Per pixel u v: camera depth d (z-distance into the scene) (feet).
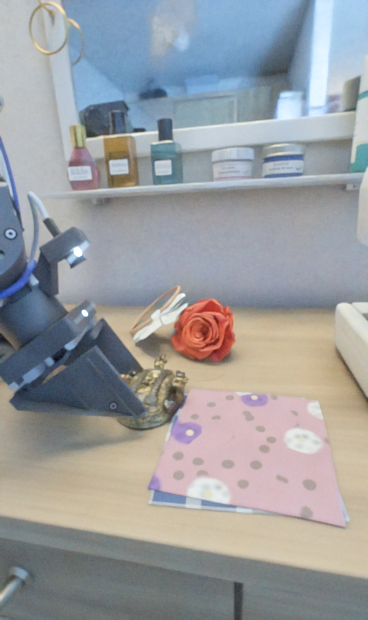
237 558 0.578
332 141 1.623
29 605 0.853
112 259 2.080
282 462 0.770
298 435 0.854
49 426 0.948
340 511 0.639
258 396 1.032
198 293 2.042
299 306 1.941
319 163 1.667
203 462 0.782
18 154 1.968
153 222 1.945
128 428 0.923
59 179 1.970
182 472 0.755
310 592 0.570
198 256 1.961
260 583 0.588
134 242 2.012
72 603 0.806
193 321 1.281
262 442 0.837
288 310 1.838
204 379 1.161
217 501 0.674
